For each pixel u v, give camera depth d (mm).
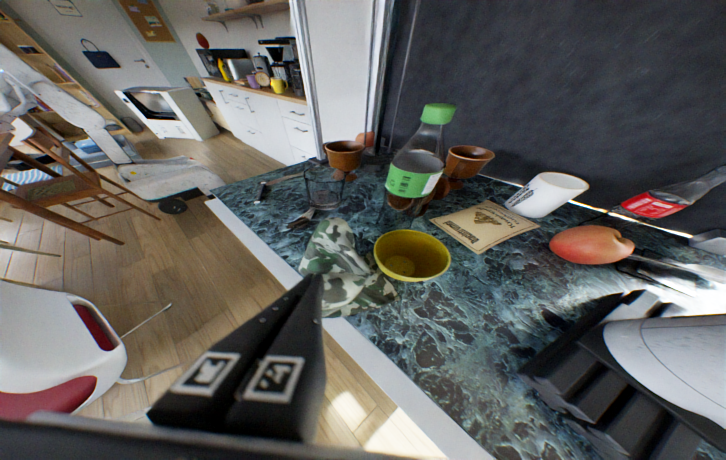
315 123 475
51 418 54
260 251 331
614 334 187
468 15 353
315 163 570
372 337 230
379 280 276
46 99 937
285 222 383
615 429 150
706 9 229
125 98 2495
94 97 2782
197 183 1538
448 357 215
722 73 247
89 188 1180
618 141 339
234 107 2083
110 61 2689
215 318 995
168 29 2797
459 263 309
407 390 196
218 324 973
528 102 380
